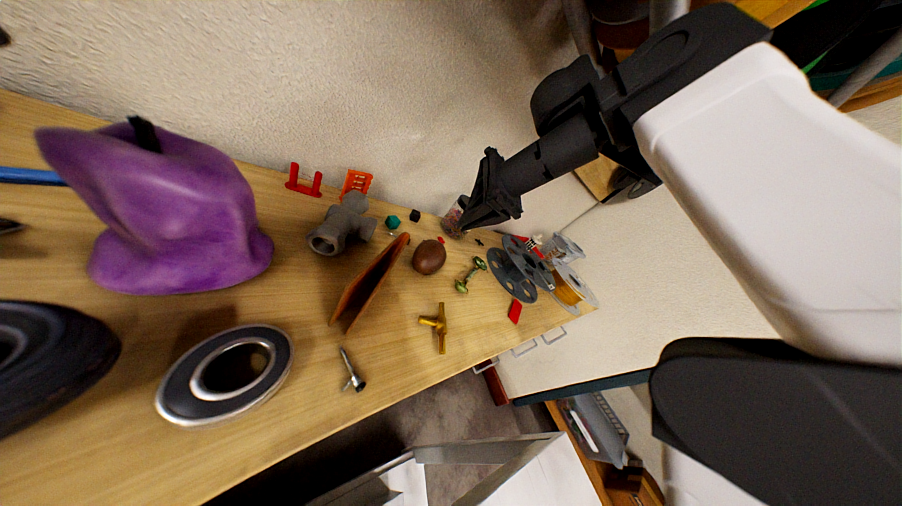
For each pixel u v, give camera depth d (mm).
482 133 413
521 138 459
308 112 288
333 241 232
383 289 277
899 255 98
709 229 137
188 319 159
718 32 139
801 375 97
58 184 172
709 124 137
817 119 115
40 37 202
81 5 195
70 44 206
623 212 816
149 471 119
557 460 344
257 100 262
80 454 114
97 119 221
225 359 151
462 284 362
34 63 210
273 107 272
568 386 1043
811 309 105
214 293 176
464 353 286
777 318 116
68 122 207
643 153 184
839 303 101
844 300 101
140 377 134
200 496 121
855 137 108
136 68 222
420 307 294
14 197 160
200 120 261
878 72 412
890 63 417
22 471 108
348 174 318
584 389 982
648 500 937
